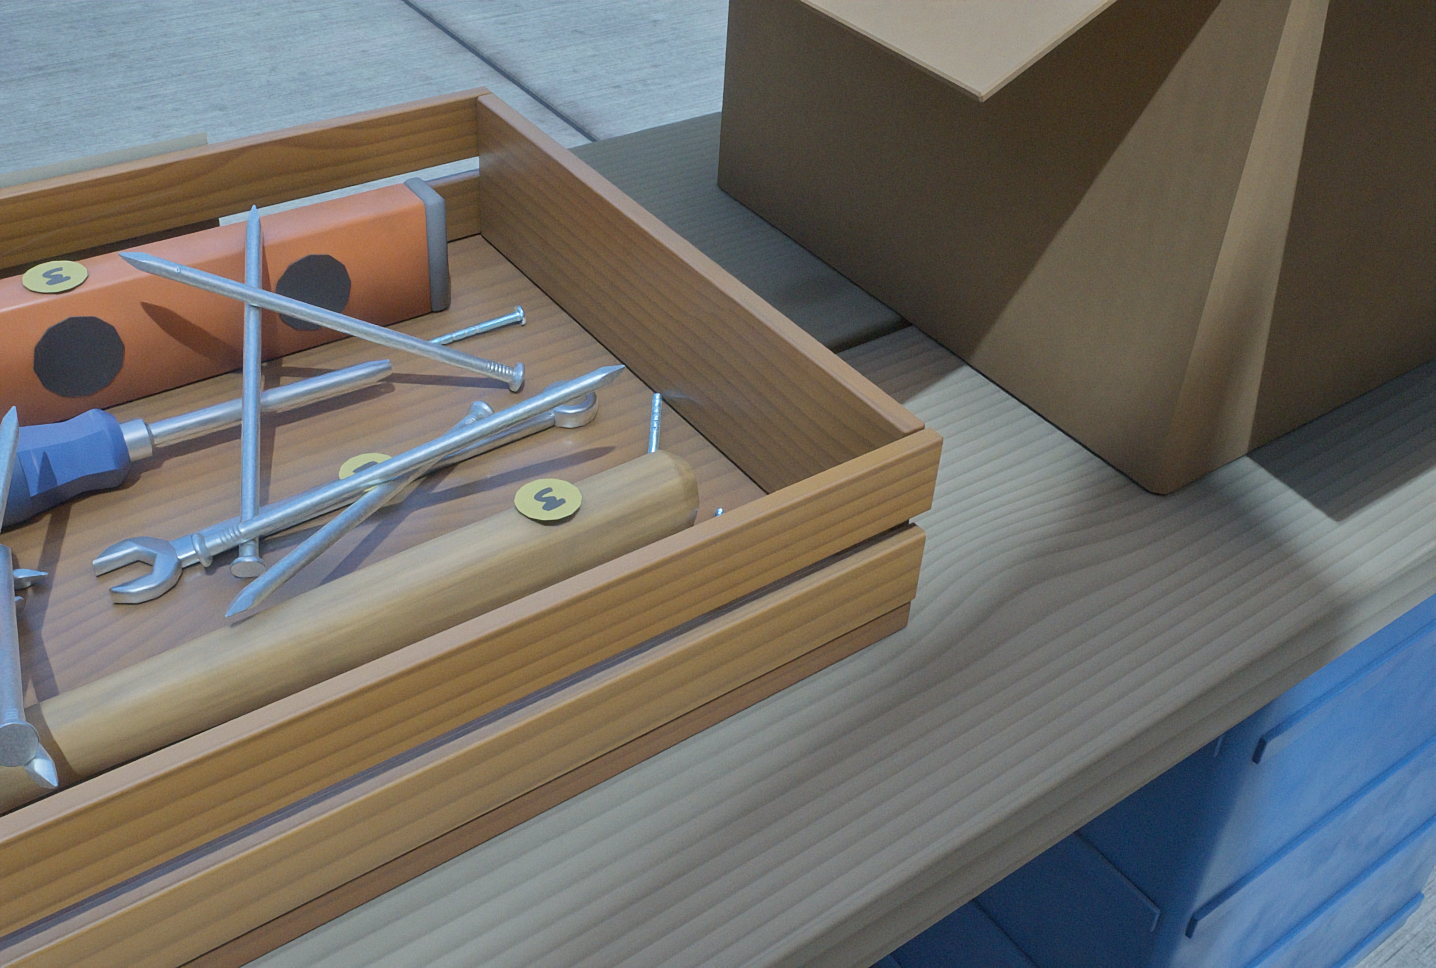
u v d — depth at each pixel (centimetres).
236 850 35.9
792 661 46.7
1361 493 57.9
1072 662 49.1
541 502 46.8
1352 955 89.0
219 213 58.8
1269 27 46.7
